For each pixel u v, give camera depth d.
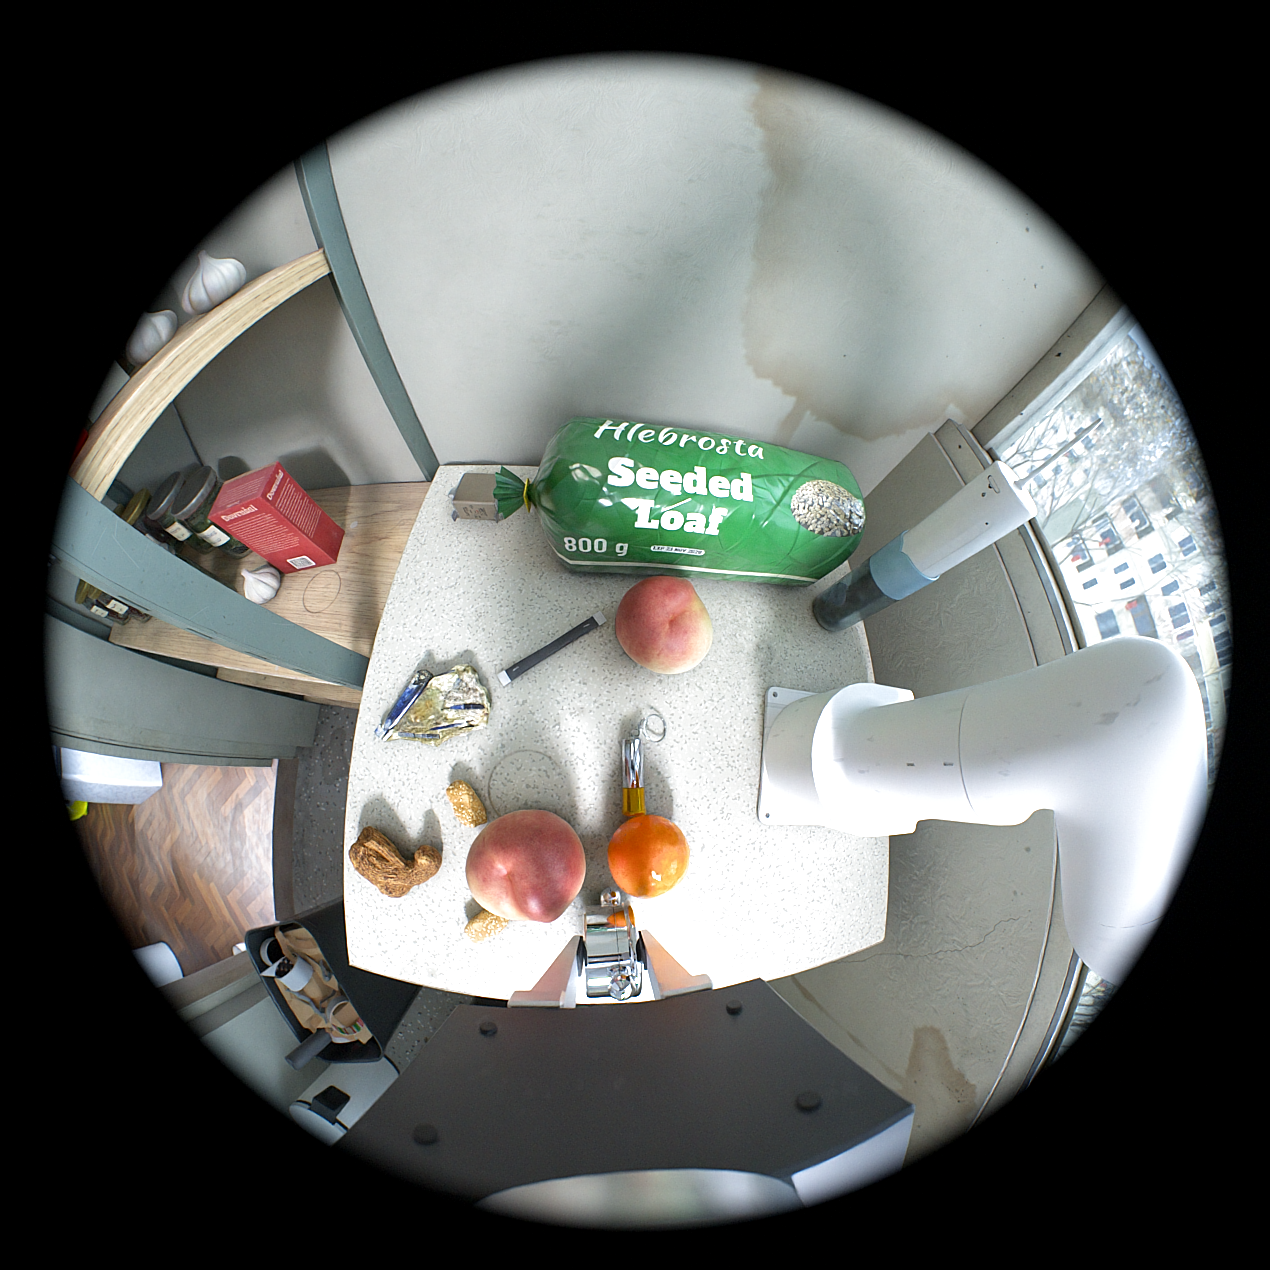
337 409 0.256
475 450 0.352
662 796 0.253
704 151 0.082
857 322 0.189
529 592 0.296
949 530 0.170
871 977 0.261
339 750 0.898
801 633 0.324
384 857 0.185
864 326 0.191
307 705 0.868
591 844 0.233
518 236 0.141
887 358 0.213
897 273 0.136
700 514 0.225
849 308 0.179
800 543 0.247
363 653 0.298
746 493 0.220
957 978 0.157
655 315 0.212
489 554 0.304
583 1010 0.080
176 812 0.595
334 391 0.233
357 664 0.255
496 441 0.343
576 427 0.210
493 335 0.220
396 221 0.102
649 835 0.196
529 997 0.088
